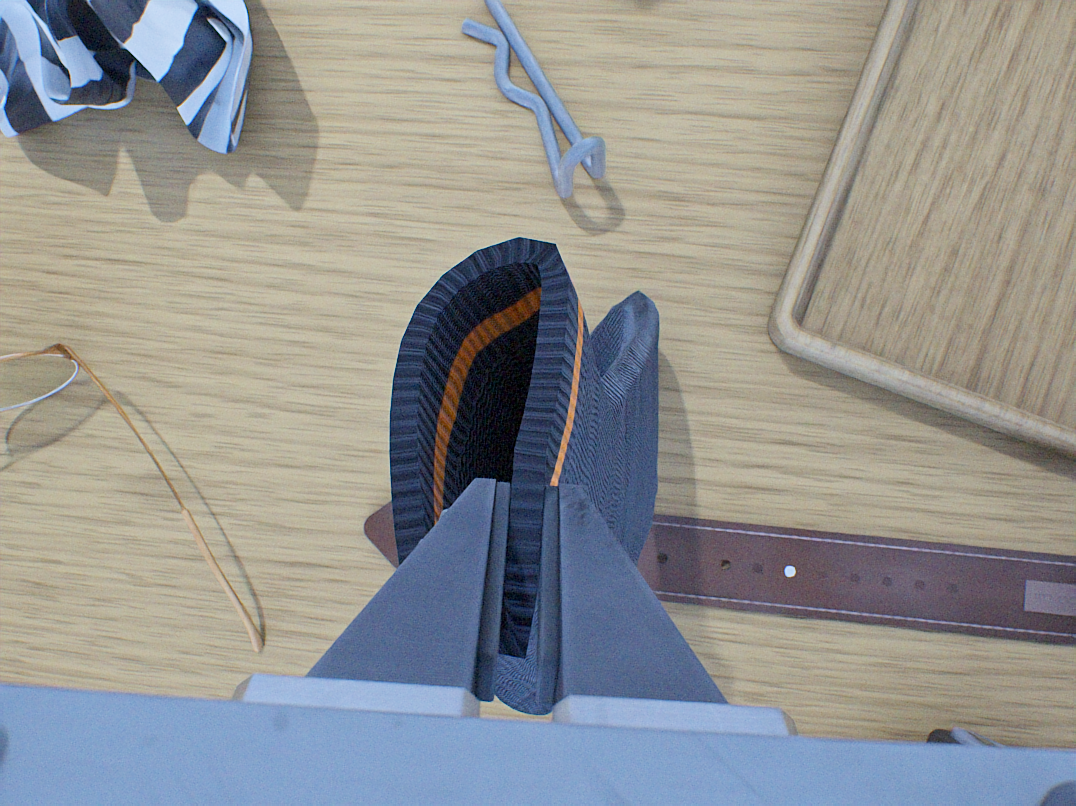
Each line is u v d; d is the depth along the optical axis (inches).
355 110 15.07
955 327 13.70
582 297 14.50
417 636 3.38
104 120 15.43
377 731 2.10
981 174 13.85
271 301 14.93
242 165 15.16
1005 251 13.73
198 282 15.06
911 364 13.72
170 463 14.86
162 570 14.73
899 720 13.60
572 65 14.82
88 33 13.85
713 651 13.90
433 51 15.03
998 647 13.56
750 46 14.59
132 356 15.06
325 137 15.07
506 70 14.71
